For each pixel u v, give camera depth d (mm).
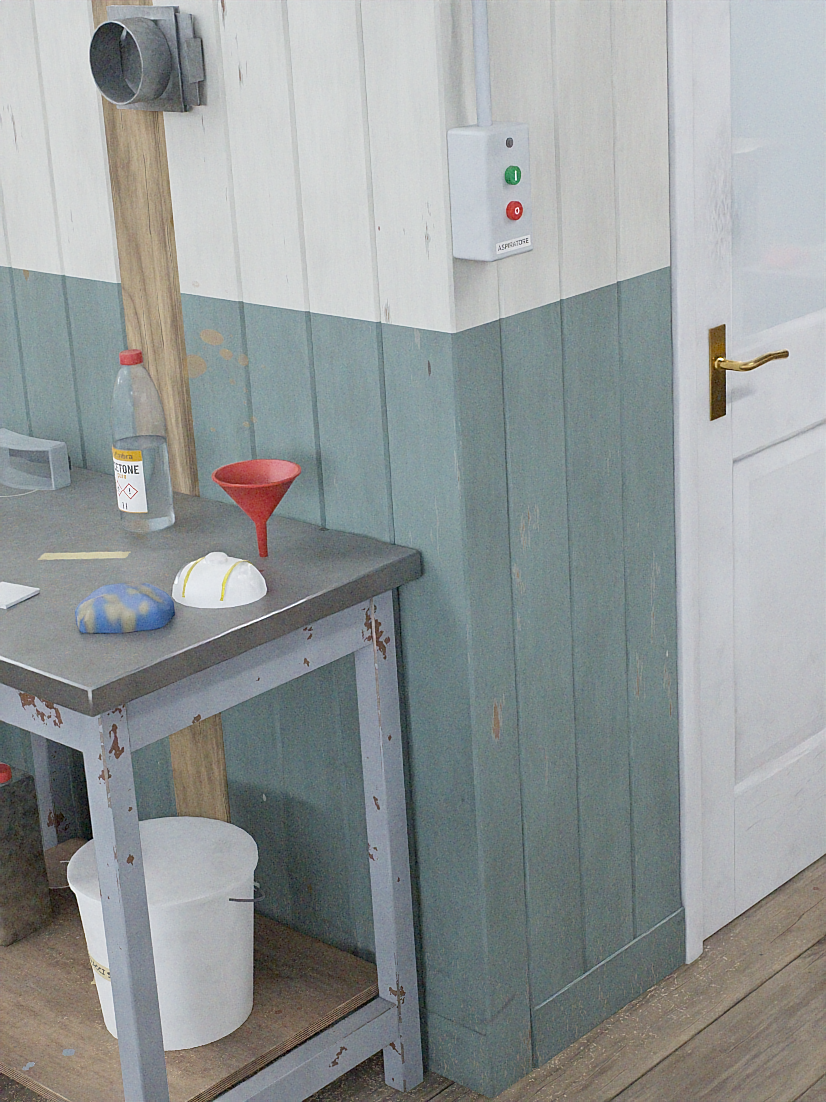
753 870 3602
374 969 3163
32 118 3221
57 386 3375
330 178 2811
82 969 3214
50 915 3349
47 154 3221
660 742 3293
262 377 3023
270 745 3258
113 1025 3010
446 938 3098
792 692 3597
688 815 3378
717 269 3179
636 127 2950
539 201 2818
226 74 2893
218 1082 2899
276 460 2909
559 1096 3125
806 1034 3246
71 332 3315
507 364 2831
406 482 2878
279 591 2757
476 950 3058
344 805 3178
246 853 3007
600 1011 3295
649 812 3307
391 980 3096
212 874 2951
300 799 3245
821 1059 3179
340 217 2819
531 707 3018
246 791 3336
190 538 2992
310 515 3037
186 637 2615
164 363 3169
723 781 3472
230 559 2757
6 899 3273
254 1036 3004
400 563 2855
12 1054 2996
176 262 3088
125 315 3201
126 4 2995
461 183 2659
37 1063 2969
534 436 2905
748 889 3602
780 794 3624
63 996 3141
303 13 2758
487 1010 3082
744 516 3380
